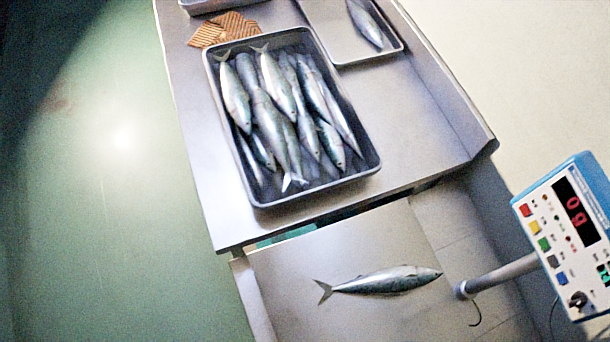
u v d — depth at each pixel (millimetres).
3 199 1724
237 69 1107
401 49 1207
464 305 966
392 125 1107
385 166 1039
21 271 1564
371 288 851
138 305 1572
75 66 2184
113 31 2348
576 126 707
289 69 1122
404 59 1241
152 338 1511
